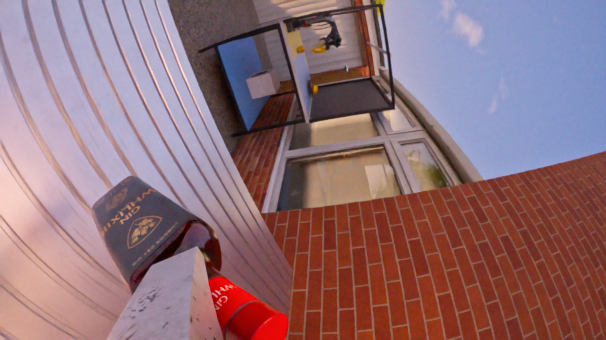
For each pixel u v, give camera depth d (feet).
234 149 8.767
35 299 0.350
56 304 0.435
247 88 8.697
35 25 0.358
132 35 0.989
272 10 12.900
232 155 8.308
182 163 1.468
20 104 0.397
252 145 8.555
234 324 0.193
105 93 0.846
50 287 0.437
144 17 1.064
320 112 8.539
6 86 0.300
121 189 0.450
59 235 0.547
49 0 0.378
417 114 7.514
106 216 0.366
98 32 0.736
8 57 0.275
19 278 0.312
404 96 8.653
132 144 1.038
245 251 2.164
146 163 1.134
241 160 7.846
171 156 1.398
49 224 0.509
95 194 0.771
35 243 0.426
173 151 1.386
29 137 0.442
